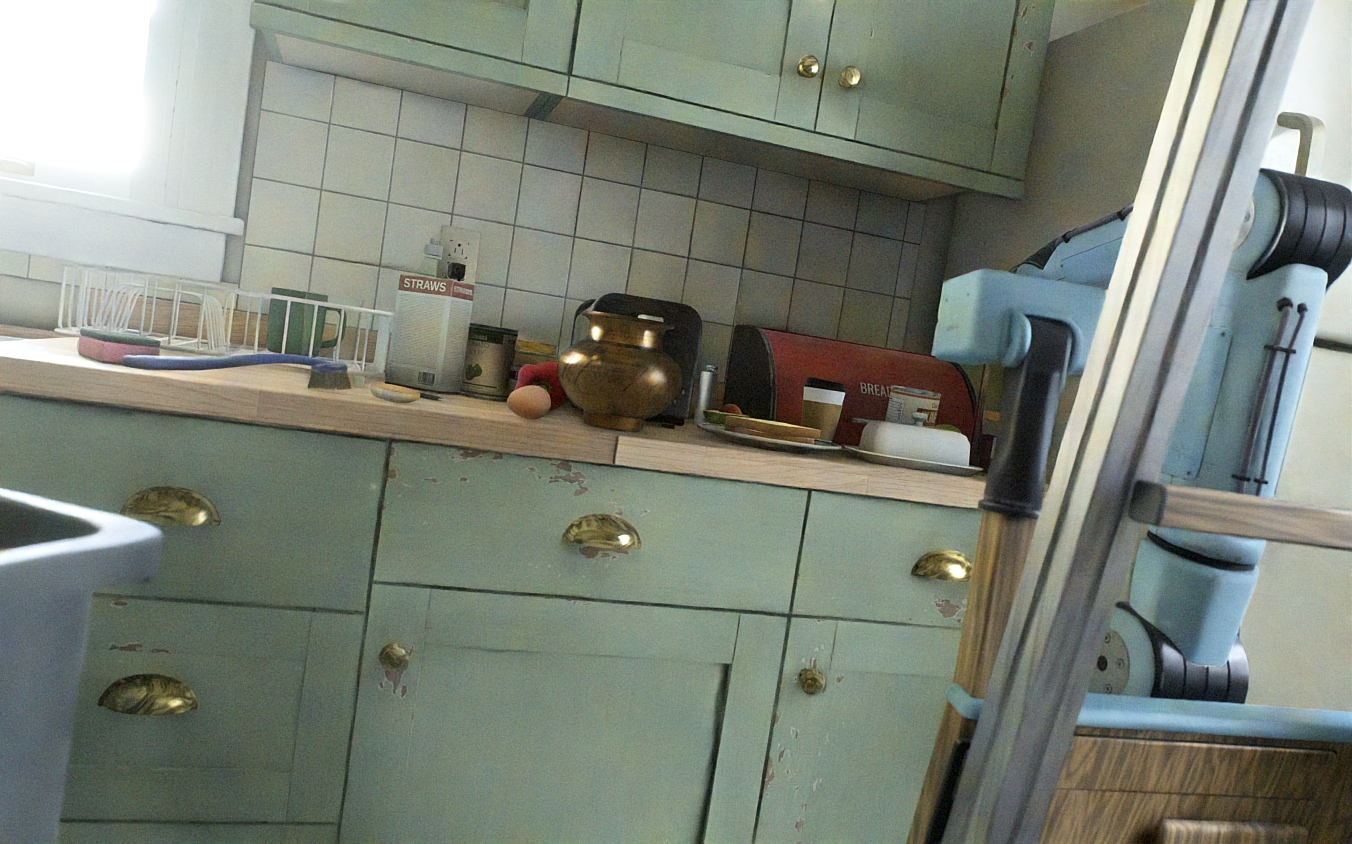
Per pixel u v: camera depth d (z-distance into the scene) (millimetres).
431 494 1203
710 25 1539
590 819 1314
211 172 1646
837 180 1927
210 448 1130
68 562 469
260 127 1670
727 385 1831
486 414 1249
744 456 1291
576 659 1285
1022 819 757
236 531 1147
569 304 1845
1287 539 688
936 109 1659
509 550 1237
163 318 1646
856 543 1369
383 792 1226
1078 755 824
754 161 1871
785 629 1354
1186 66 653
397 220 1745
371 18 1397
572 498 1252
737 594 1328
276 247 1696
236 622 1158
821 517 1350
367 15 1395
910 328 2050
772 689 1358
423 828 1253
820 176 1914
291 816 1199
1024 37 1680
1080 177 1635
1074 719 739
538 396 1254
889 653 1402
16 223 1579
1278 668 1433
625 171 1847
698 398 1741
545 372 1407
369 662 1205
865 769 1421
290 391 1145
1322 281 889
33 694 488
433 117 1743
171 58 1628
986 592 795
